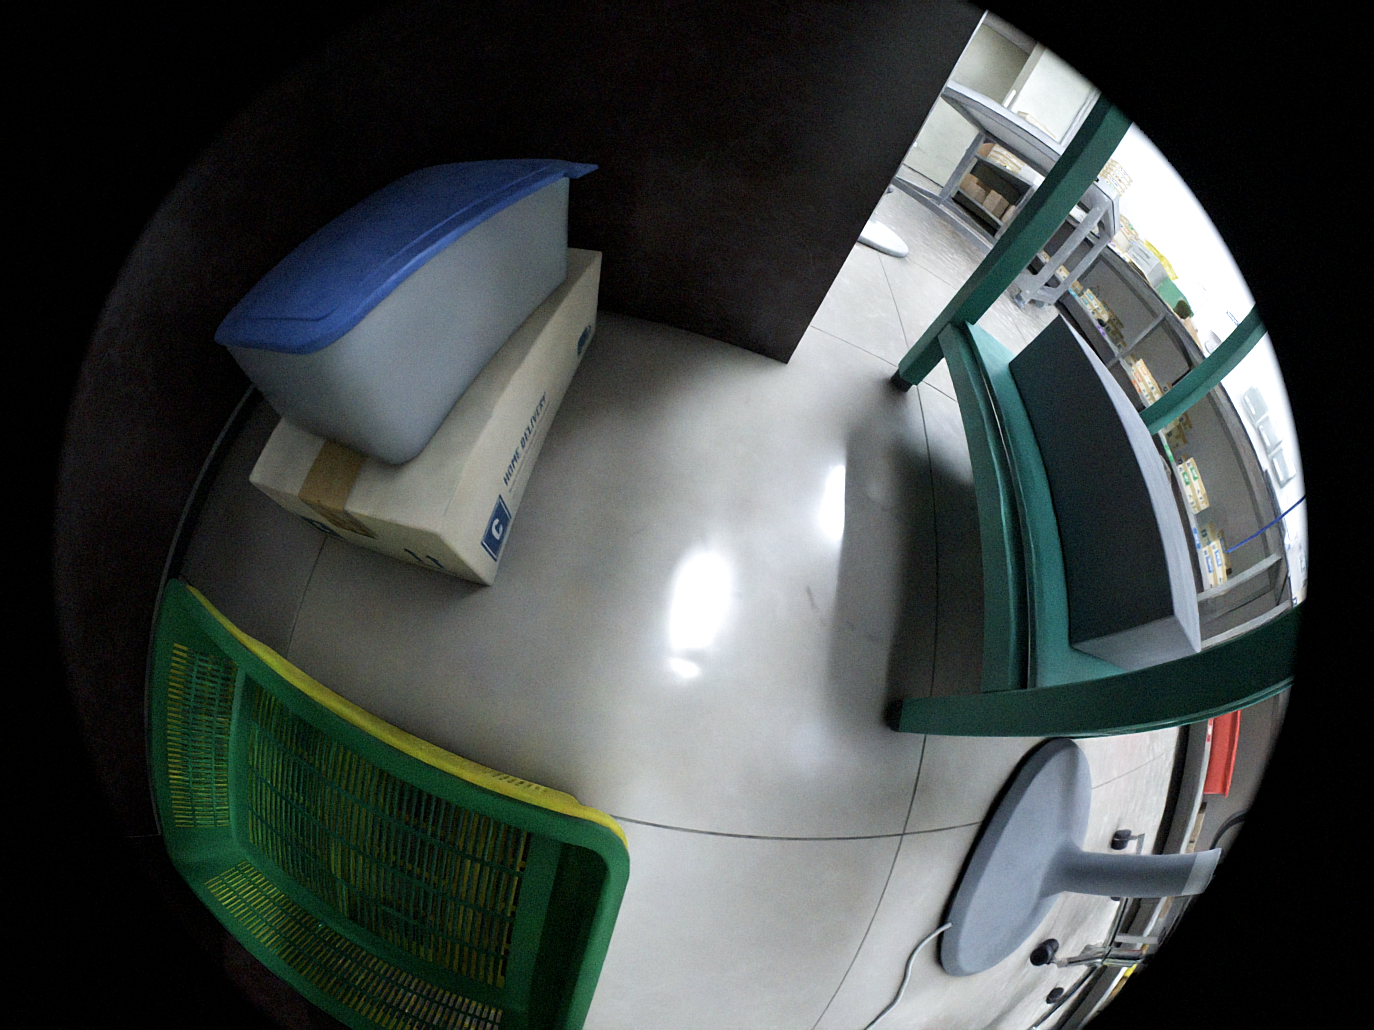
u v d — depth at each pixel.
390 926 0.155
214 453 0.227
